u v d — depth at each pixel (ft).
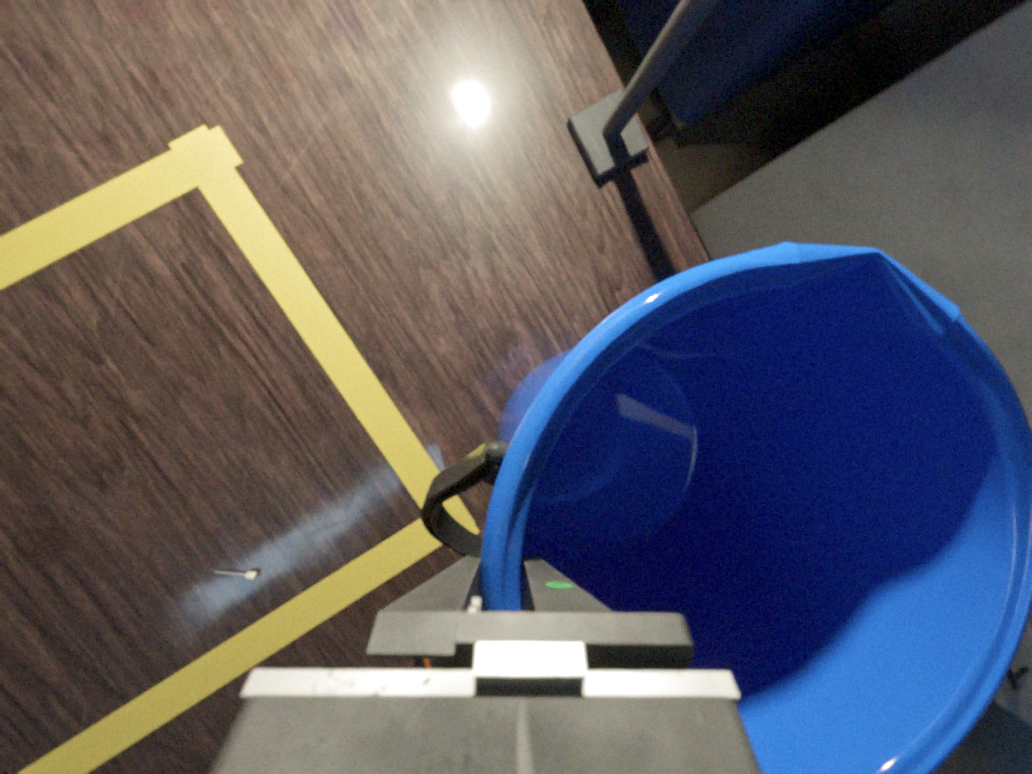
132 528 1.281
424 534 1.418
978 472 0.733
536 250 1.407
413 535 1.413
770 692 0.879
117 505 1.270
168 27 1.202
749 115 4.148
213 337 1.277
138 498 1.278
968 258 2.268
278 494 1.338
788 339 0.875
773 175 3.006
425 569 1.428
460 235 1.366
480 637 0.308
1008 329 2.287
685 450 1.517
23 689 1.267
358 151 1.302
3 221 1.175
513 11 1.342
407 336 1.364
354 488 1.373
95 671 1.294
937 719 0.711
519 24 1.347
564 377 0.554
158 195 1.227
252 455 1.318
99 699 1.301
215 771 0.251
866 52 4.225
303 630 1.380
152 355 1.256
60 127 1.180
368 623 1.411
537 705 0.286
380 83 1.297
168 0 1.197
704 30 2.822
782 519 1.142
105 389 1.243
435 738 0.268
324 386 1.336
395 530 1.403
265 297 1.291
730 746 0.270
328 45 1.268
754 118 4.158
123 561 1.284
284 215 1.283
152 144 1.216
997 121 1.893
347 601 1.395
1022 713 3.292
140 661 1.312
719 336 1.011
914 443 0.818
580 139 1.368
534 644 0.305
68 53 1.170
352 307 1.332
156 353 1.257
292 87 1.261
